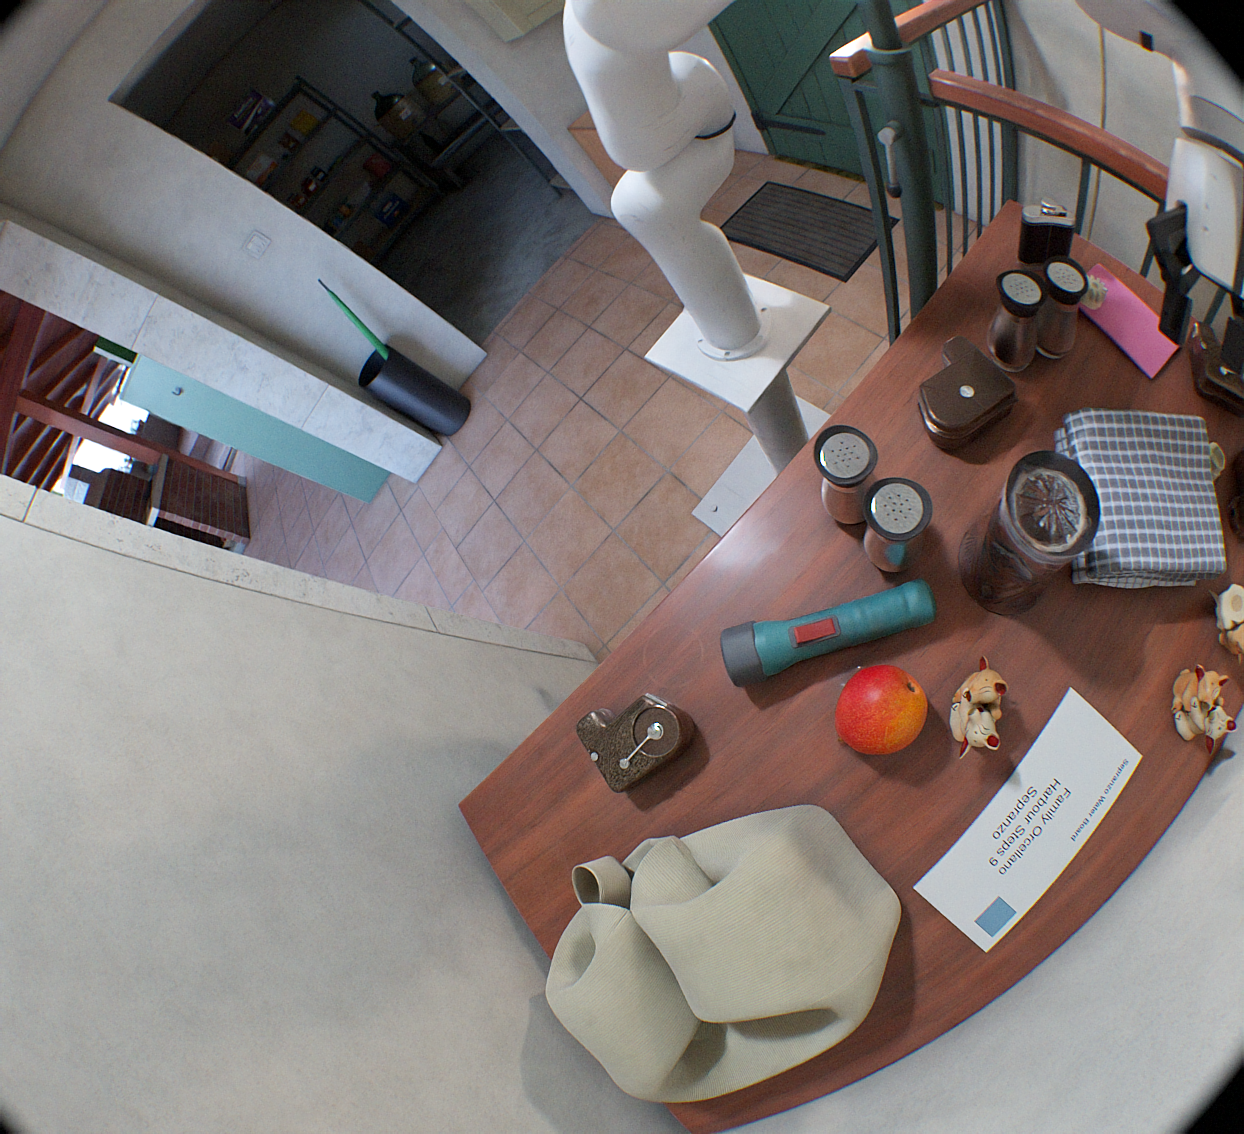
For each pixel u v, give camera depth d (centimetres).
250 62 163.0
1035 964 22.2
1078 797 25.4
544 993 44.1
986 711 28.6
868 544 37.7
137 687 36.6
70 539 38.1
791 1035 28.1
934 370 40.8
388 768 58.5
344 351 173.5
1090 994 13.4
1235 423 18.4
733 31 98.6
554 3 94.3
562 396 180.4
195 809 33.4
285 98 188.5
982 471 36.8
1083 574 28.0
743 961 26.7
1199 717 17.5
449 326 193.6
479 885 52.9
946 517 38.1
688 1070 29.0
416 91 259.3
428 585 194.3
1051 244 30.2
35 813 18.4
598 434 166.6
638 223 45.8
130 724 33.2
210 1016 19.2
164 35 41.3
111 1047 10.1
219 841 33.1
